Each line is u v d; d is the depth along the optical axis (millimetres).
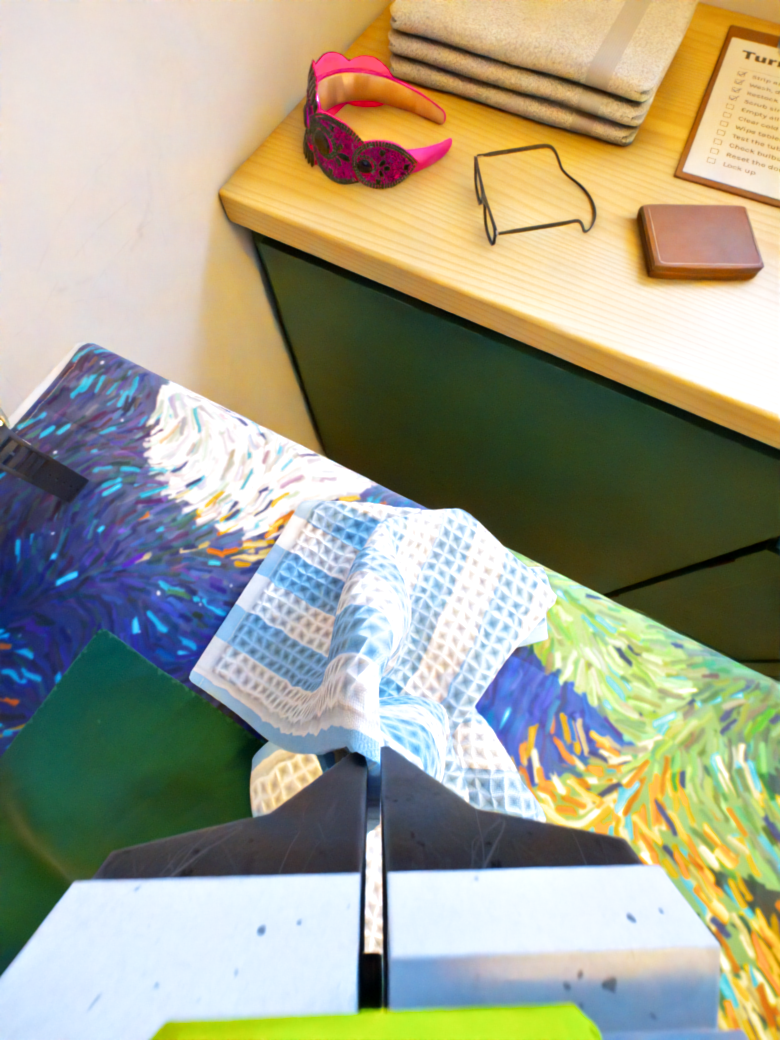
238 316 661
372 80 536
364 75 530
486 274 476
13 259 374
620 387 509
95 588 300
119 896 56
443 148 521
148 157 436
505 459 754
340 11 571
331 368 775
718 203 508
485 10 510
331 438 1062
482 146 540
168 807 238
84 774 259
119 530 313
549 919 54
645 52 486
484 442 740
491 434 709
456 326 540
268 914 54
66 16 334
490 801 249
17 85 327
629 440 565
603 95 500
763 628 843
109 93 382
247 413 801
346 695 125
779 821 255
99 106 380
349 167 499
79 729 271
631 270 477
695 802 259
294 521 308
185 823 228
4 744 270
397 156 487
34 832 240
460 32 507
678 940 51
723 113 550
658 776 263
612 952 50
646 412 511
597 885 58
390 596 182
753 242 466
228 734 269
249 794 244
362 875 65
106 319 474
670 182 519
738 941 238
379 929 232
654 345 446
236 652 283
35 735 269
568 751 267
